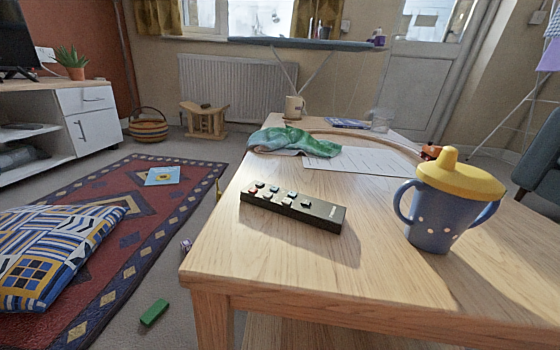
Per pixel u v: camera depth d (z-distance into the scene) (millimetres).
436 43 2072
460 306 210
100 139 1478
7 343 504
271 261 244
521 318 204
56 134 1276
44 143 1313
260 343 419
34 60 1204
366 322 255
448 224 246
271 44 1674
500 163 2039
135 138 1812
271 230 292
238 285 221
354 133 804
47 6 1429
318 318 262
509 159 2125
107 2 1869
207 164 1511
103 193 1099
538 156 1163
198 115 2174
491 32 1896
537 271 259
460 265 259
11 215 723
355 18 1870
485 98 2014
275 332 439
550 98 1859
